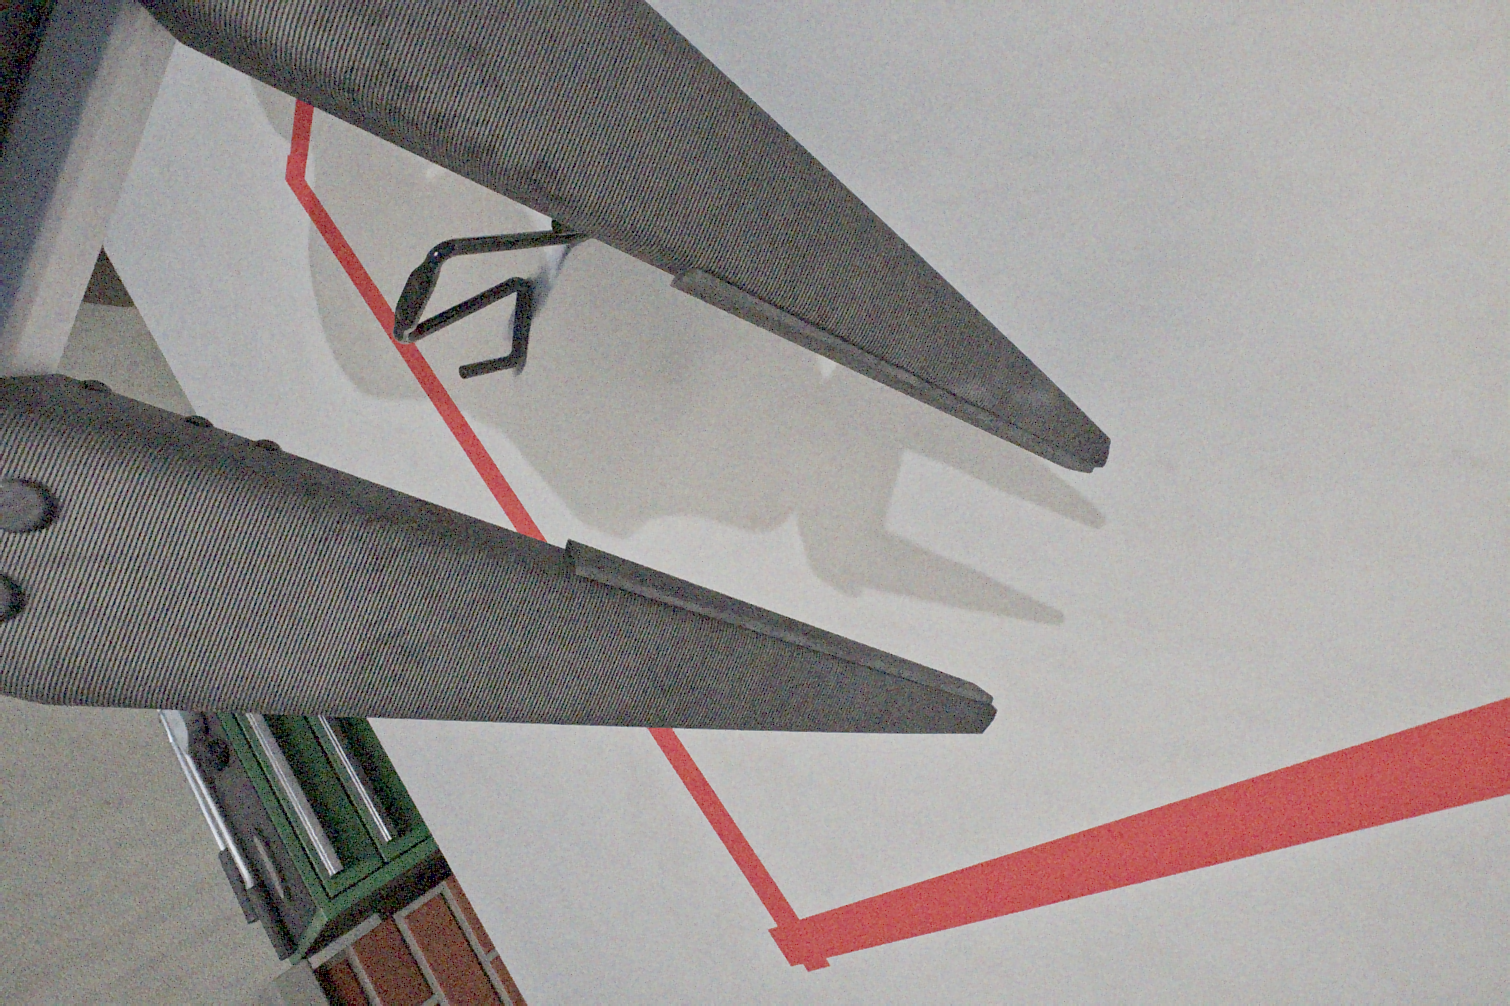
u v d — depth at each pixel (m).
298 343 0.710
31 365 0.074
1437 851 0.238
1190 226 0.233
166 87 0.738
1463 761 0.227
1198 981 0.304
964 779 0.351
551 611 0.084
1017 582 0.305
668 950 0.585
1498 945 0.235
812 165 0.085
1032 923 0.350
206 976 1.371
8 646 0.069
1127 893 0.314
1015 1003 0.371
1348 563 0.232
